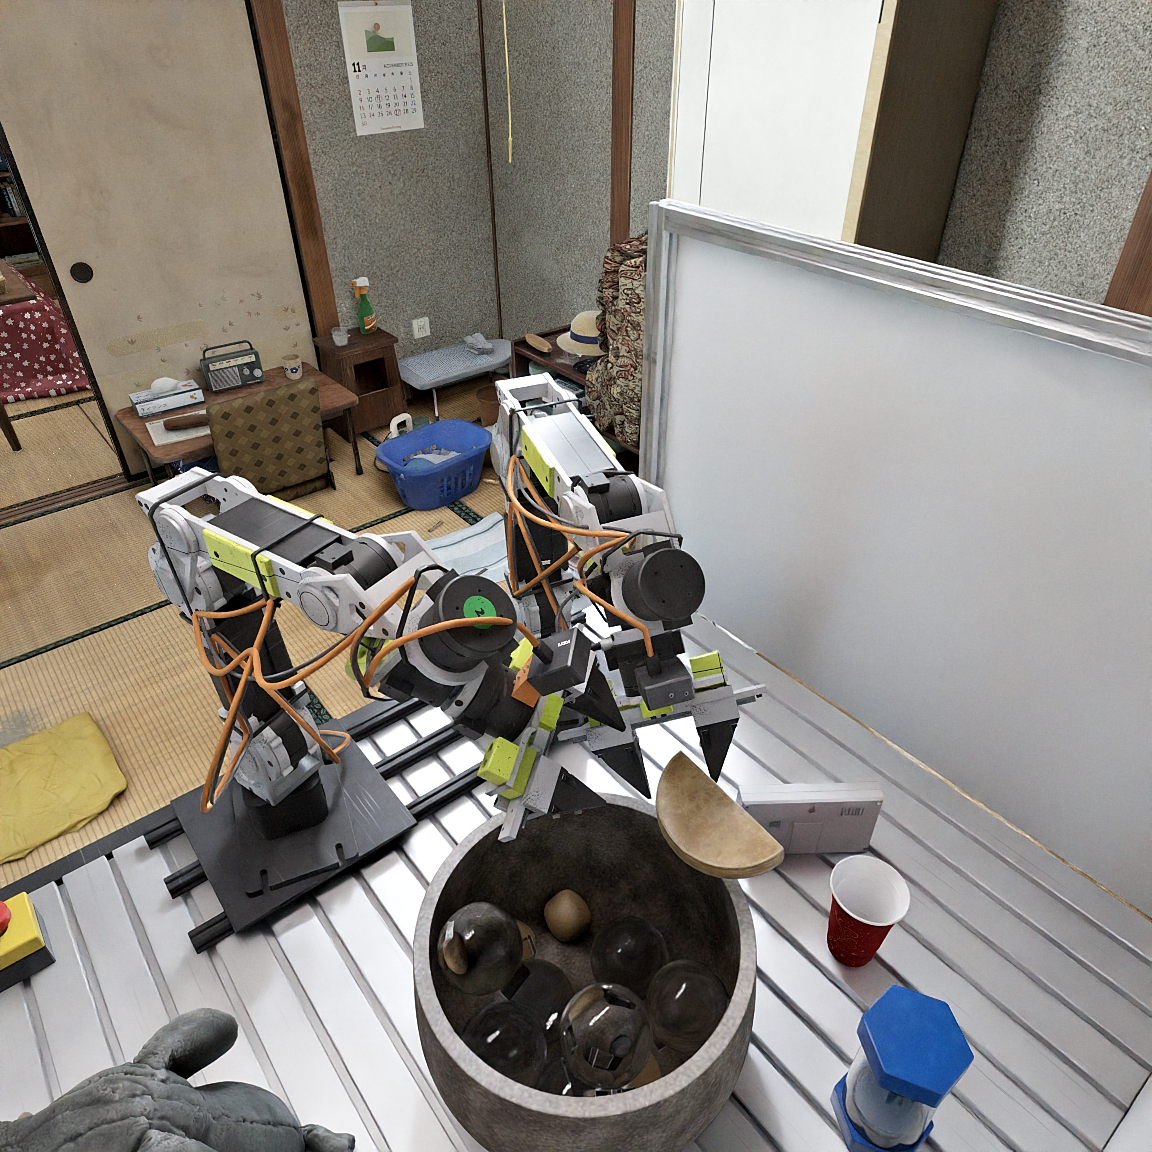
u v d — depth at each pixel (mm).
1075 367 785
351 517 3077
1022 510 880
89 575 2790
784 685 1251
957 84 1943
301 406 2893
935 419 919
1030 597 910
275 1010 864
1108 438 786
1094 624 865
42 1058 835
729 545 1269
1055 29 1852
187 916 950
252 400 2764
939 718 1074
